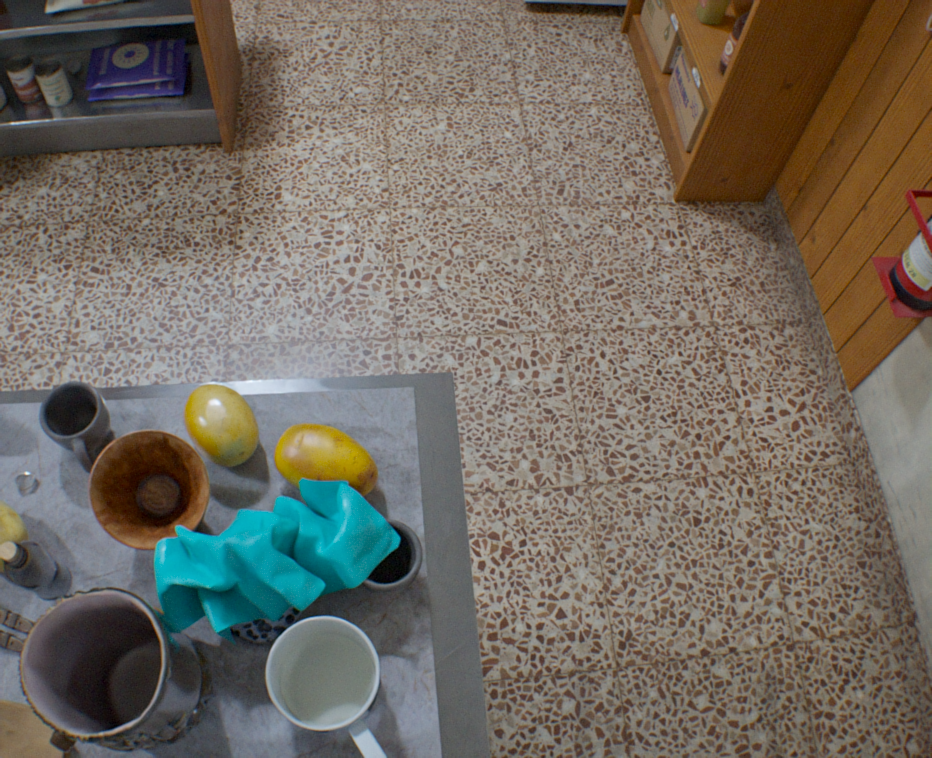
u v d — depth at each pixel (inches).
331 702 25.55
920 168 58.94
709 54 77.98
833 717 59.87
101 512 25.31
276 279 76.34
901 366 63.66
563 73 94.16
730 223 84.53
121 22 67.53
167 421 30.24
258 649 26.41
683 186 83.16
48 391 30.45
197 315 73.70
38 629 20.32
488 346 74.51
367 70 91.76
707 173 81.57
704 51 78.14
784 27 64.92
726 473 70.02
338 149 85.18
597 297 78.23
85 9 67.88
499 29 97.39
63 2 66.75
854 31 65.46
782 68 69.16
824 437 72.57
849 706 60.37
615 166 87.15
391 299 76.22
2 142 79.61
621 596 63.92
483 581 63.72
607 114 91.21
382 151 85.49
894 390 64.78
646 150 88.83
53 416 28.30
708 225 84.09
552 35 97.65
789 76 70.07
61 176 80.82
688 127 83.38
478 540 65.38
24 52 80.65
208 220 79.23
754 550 66.63
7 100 77.53
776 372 75.67
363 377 31.92
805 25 64.78
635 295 78.73
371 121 87.62
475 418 70.80
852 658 62.39
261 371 71.38
